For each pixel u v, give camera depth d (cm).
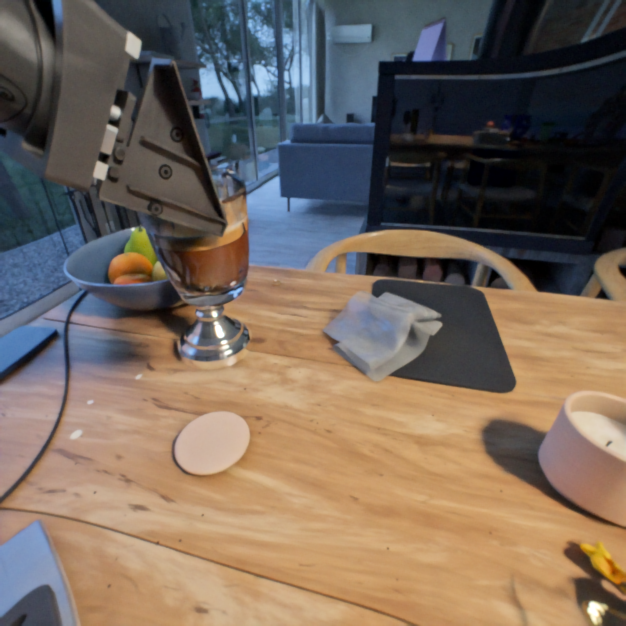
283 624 23.9
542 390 43.3
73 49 13.6
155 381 45.5
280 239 314.5
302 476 33.8
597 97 152.1
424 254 108.8
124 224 235.5
